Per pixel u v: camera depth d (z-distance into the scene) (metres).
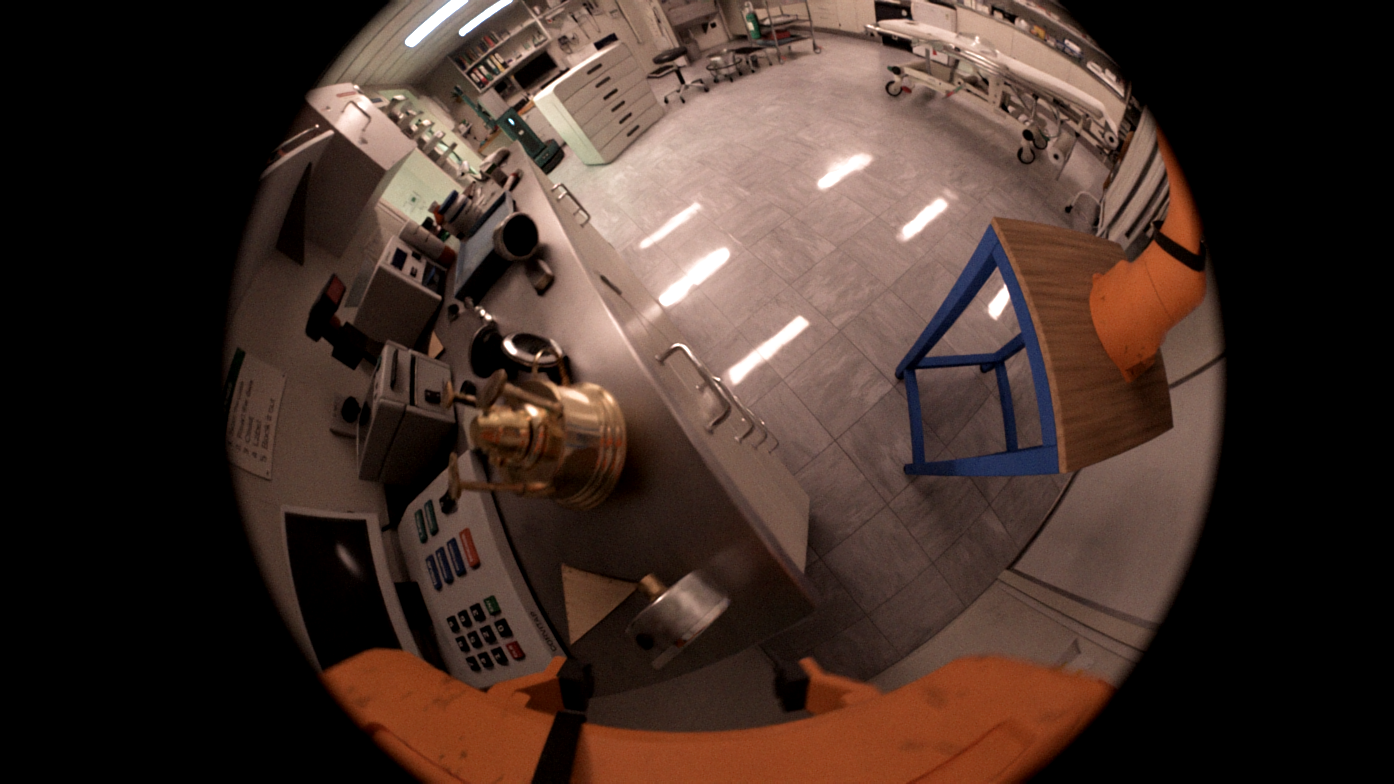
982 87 1.003
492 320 0.322
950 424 0.913
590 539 0.212
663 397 0.229
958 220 1.102
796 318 1.205
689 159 1.761
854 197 1.300
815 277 1.233
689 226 1.535
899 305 1.092
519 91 2.098
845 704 0.053
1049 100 0.462
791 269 1.277
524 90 2.053
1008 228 0.295
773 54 2.226
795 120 1.628
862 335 1.106
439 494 0.237
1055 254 0.258
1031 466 0.273
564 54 2.006
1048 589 0.400
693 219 1.544
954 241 1.084
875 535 0.890
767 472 0.500
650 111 2.021
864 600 0.825
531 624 0.181
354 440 0.257
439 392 0.295
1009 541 0.701
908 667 0.625
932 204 1.166
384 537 0.230
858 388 1.056
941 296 1.045
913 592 0.777
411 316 0.402
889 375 1.034
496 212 0.435
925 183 1.209
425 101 1.040
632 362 0.246
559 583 0.207
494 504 0.248
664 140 1.962
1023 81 0.510
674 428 0.218
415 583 0.189
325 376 0.225
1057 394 0.226
